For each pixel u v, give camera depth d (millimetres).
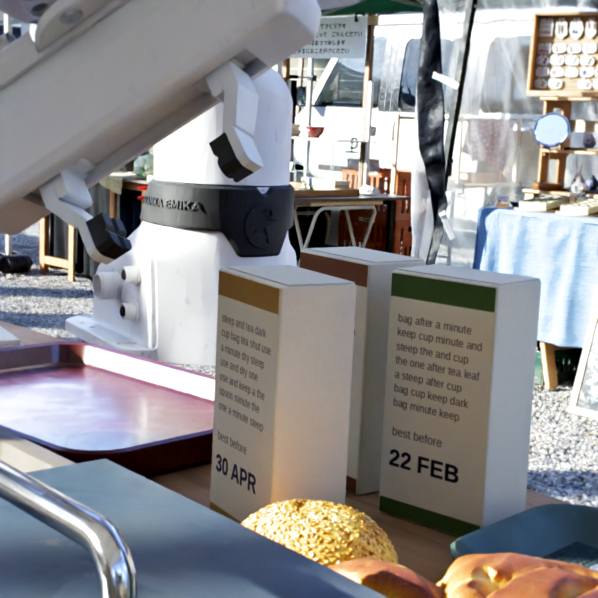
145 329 970
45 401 792
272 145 951
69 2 574
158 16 567
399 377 604
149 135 594
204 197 936
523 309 582
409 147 9642
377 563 420
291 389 539
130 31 573
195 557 317
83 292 6753
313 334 541
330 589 300
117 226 581
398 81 9726
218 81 556
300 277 556
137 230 1005
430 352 591
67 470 386
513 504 600
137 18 575
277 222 959
